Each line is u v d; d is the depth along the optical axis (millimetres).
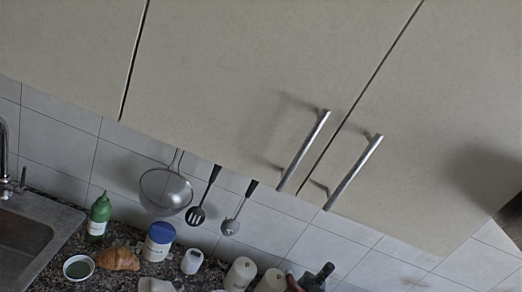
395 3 414
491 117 477
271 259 1144
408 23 425
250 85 488
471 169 523
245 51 464
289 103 497
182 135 543
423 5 412
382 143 515
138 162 987
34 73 512
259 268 1173
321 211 1014
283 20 438
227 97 501
